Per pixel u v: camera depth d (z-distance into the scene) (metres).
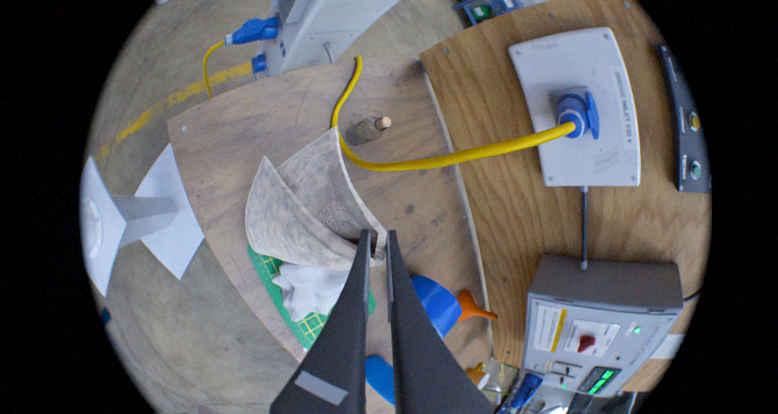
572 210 0.376
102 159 0.280
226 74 0.789
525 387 0.438
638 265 0.250
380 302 0.441
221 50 0.729
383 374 0.362
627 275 0.257
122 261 0.406
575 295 0.315
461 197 0.608
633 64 0.139
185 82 0.630
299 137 0.331
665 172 0.163
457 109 0.484
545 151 0.336
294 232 0.155
